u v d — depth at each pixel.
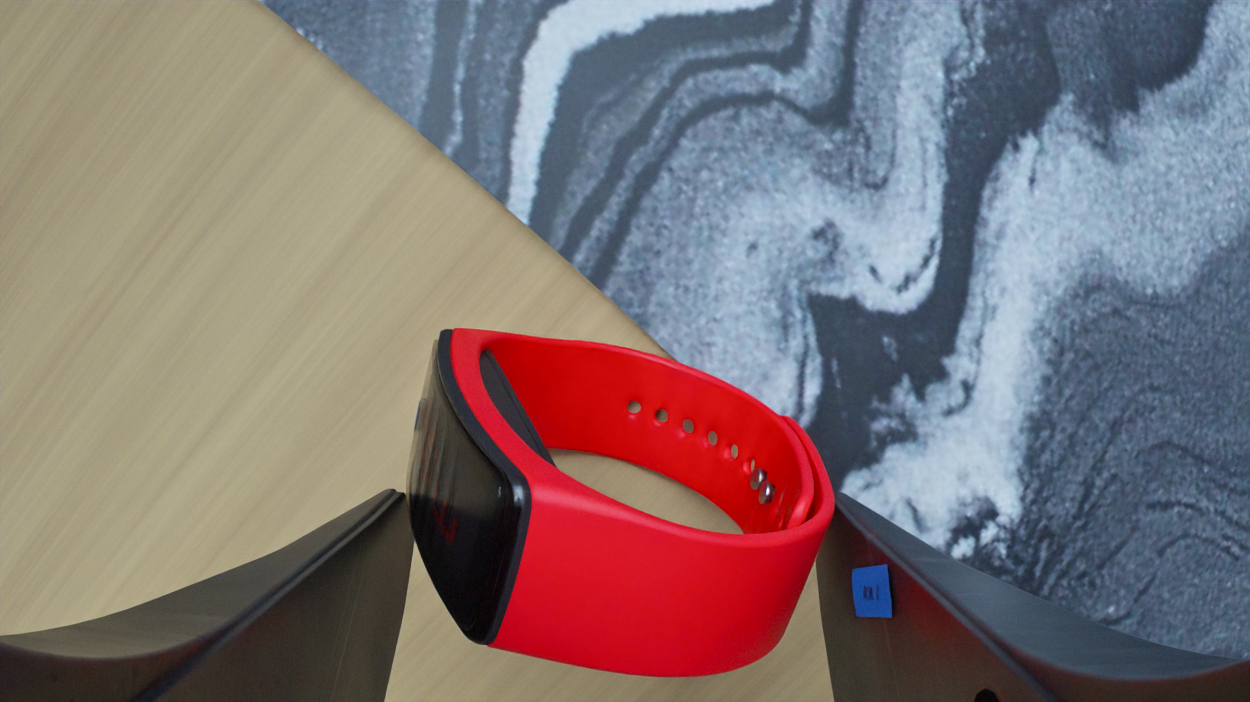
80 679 0.064
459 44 0.162
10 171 0.178
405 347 0.176
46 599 0.194
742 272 0.164
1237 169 0.148
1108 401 0.160
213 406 0.182
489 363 0.148
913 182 0.157
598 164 0.163
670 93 0.160
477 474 0.119
